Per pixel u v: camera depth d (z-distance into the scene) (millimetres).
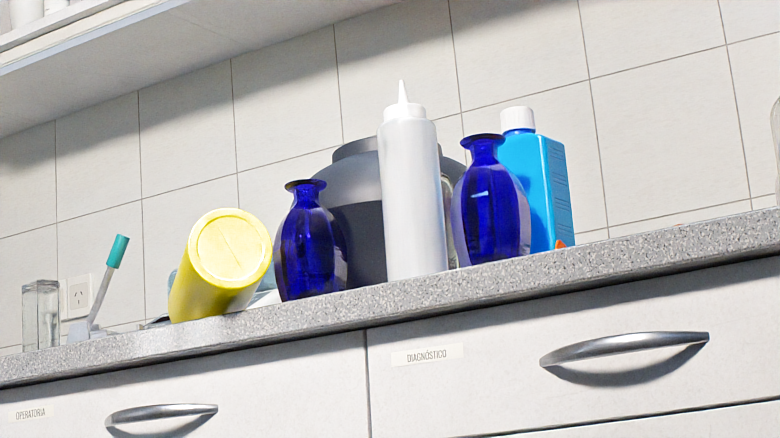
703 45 1548
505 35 1761
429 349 1151
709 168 1531
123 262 2227
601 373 1031
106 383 1423
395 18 1895
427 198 1194
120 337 1375
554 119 1696
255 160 2053
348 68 1947
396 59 1887
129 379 1401
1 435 1530
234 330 1271
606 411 1024
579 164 1663
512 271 1069
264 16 1947
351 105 1936
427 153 1204
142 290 2189
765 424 925
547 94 1707
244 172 2066
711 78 1537
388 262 1208
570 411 1047
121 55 2094
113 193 2262
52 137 2387
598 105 1650
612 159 1629
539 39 1722
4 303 2425
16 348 2387
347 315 1182
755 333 940
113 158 2272
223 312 1327
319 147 1969
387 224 1210
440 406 1137
